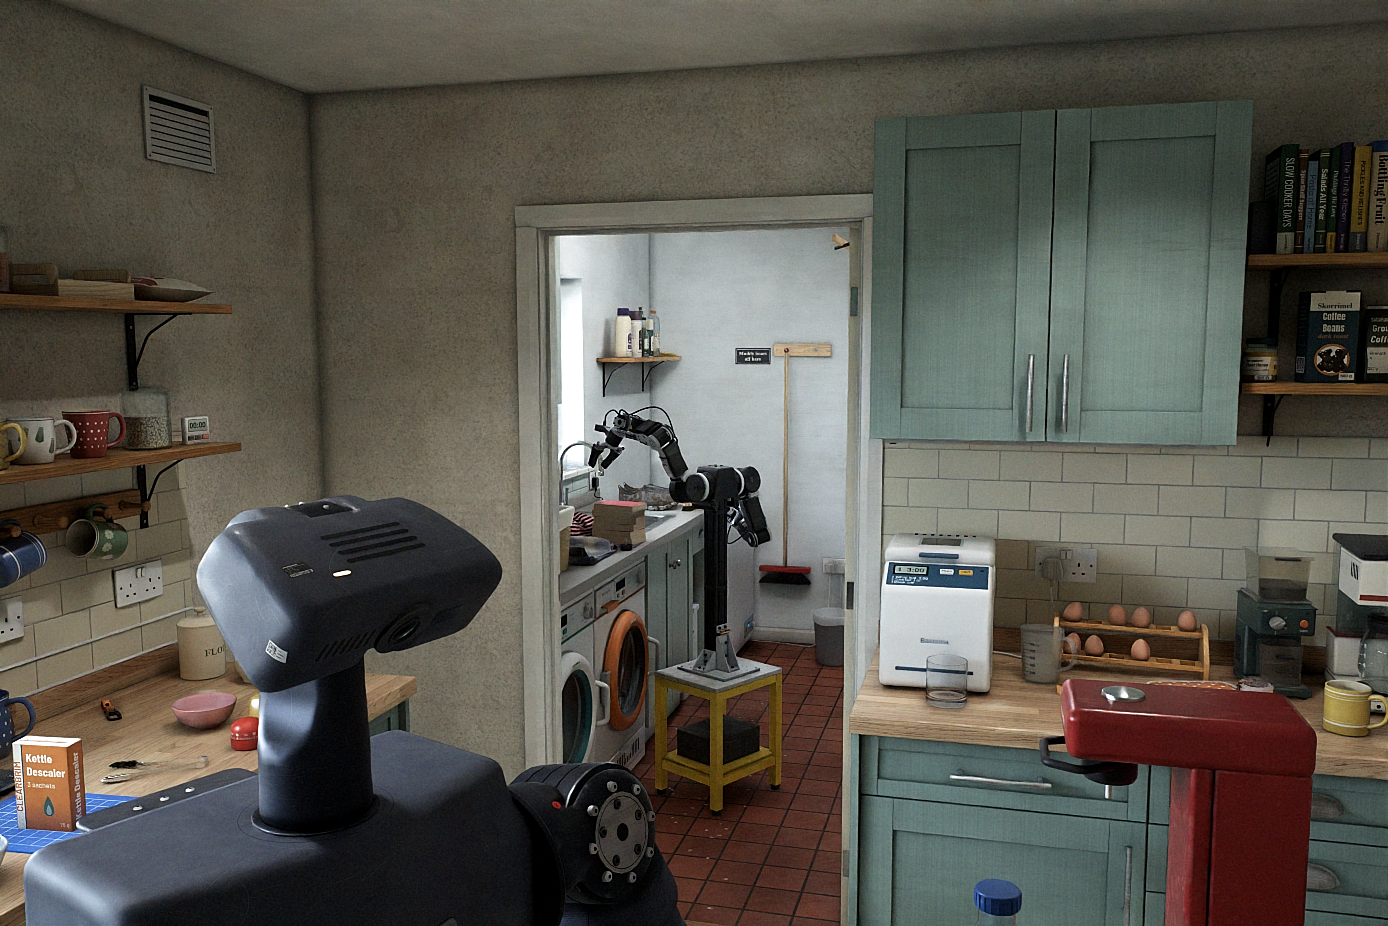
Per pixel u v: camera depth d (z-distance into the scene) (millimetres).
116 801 1937
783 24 2540
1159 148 2395
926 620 2524
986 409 2539
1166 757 1048
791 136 2900
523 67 2930
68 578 2431
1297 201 2459
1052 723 2333
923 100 2807
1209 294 2393
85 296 2240
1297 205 2459
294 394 3210
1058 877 2355
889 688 2571
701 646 5612
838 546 6329
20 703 2306
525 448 3165
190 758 2116
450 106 3132
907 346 2573
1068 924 2360
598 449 4113
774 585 6448
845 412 6239
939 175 2516
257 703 2303
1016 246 2490
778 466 6369
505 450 3199
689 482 4019
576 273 5323
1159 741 1048
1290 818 1027
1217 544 2733
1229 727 1033
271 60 2855
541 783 885
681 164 2982
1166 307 2424
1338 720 2258
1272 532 2699
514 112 3086
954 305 2537
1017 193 2478
